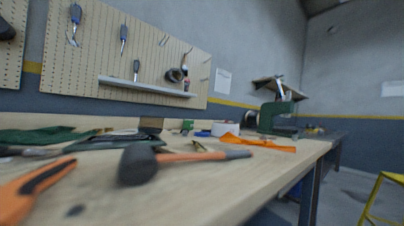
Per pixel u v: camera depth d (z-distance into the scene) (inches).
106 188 6.47
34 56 19.51
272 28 67.11
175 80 30.83
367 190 58.66
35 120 19.45
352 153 78.64
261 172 9.63
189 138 22.05
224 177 8.45
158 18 30.56
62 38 20.54
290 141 25.77
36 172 6.47
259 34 59.49
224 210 5.51
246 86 55.81
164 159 8.88
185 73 33.86
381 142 70.86
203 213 5.20
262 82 57.94
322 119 90.79
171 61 32.38
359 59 79.79
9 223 3.97
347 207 45.61
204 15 38.98
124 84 23.87
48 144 13.39
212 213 5.23
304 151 17.58
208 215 5.11
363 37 79.30
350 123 80.35
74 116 22.09
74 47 21.45
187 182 7.53
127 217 4.77
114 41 24.79
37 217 4.53
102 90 24.17
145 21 28.83
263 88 65.58
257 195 7.30
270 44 66.97
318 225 36.74
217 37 42.99
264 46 63.19
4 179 6.69
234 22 47.87
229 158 11.78
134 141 15.19
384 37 73.17
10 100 18.43
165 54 31.28
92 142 13.52
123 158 7.23
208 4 39.64
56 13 19.96
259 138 26.37
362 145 75.91
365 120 75.86
